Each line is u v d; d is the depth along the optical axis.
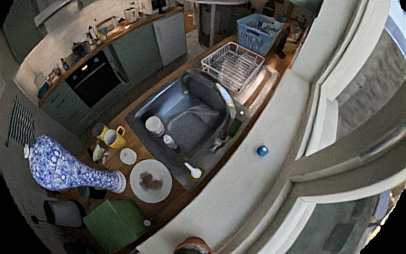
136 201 0.409
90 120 1.522
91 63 1.121
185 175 0.495
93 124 1.534
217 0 1.307
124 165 0.498
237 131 0.616
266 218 0.212
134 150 0.545
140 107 0.681
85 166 0.267
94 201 0.359
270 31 1.120
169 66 2.231
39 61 0.701
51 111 0.844
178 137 0.764
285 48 1.014
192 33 2.957
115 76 1.507
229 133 0.576
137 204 0.401
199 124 0.817
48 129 0.709
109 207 0.252
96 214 0.222
